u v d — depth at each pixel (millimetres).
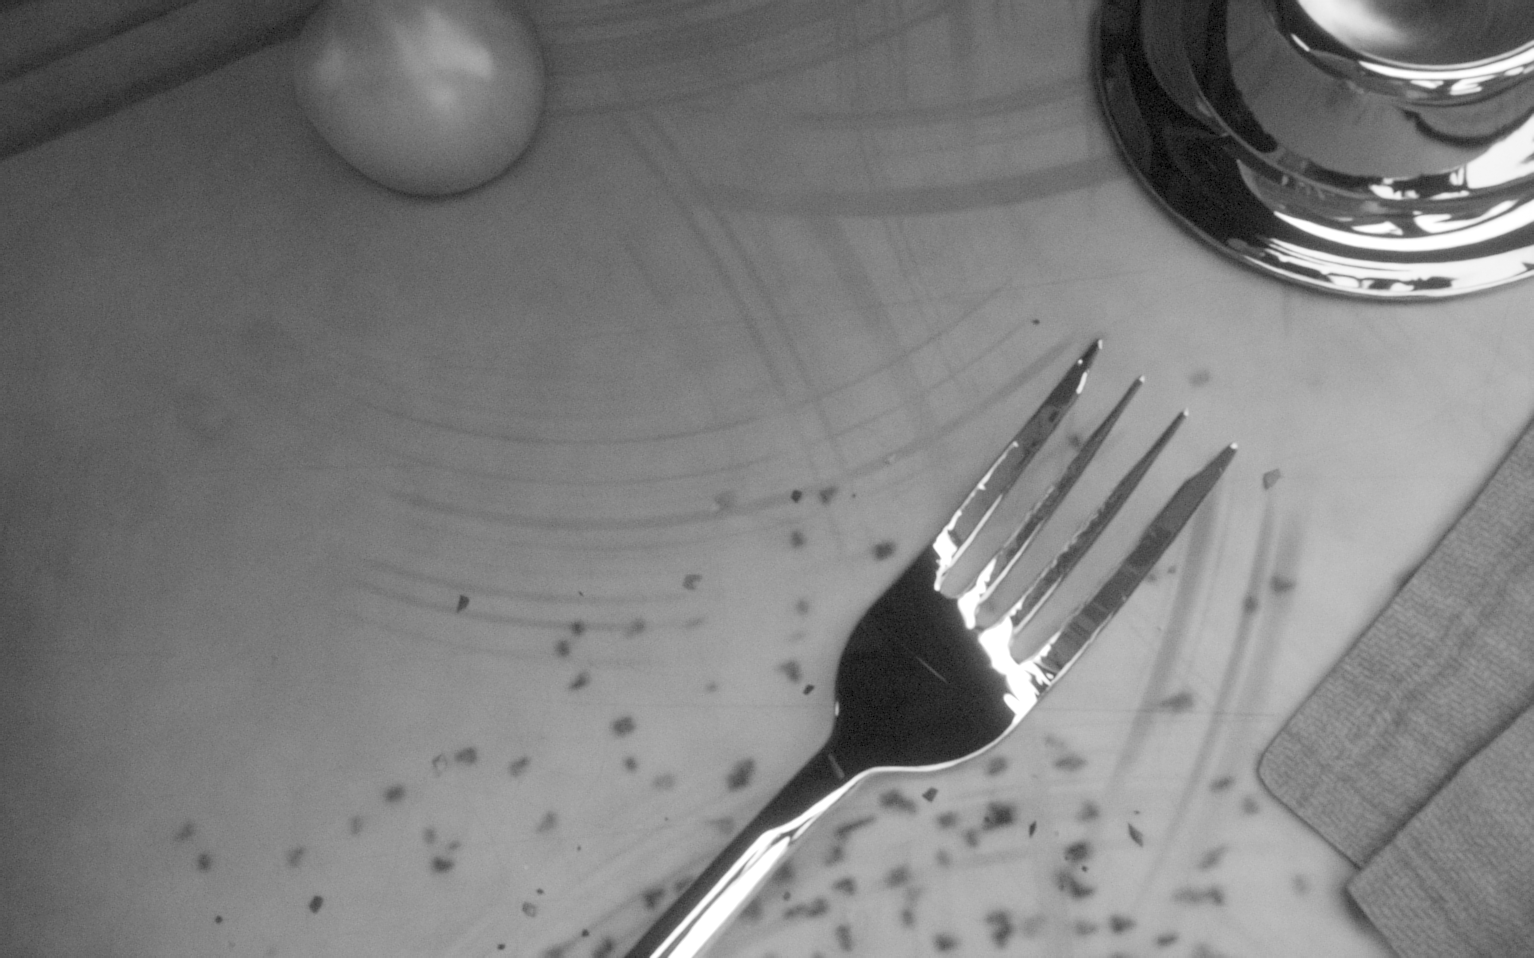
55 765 204
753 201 213
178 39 233
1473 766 165
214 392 220
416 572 204
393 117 203
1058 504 180
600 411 207
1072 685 182
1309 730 173
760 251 210
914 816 180
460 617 200
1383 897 164
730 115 219
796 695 188
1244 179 198
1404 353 188
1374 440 185
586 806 189
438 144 206
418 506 207
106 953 194
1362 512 183
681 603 195
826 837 182
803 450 199
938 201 208
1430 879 163
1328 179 191
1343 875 169
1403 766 170
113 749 204
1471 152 182
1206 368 192
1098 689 181
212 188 232
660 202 216
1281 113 188
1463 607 174
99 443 221
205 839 197
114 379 224
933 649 184
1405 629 175
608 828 187
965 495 193
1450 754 170
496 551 203
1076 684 182
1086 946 172
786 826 170
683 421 204
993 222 205
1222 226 196
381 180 214
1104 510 176
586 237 217
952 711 179
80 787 203
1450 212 190
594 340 211
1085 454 176
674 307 210
